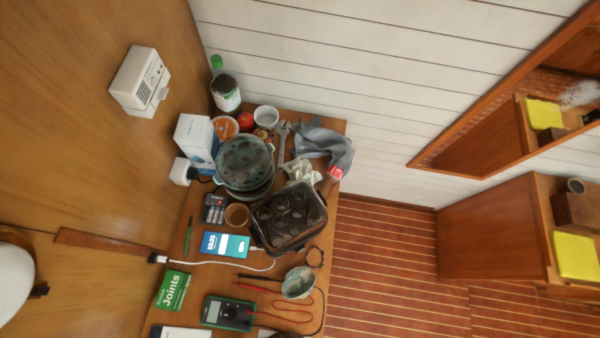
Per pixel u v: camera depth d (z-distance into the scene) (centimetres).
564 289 155.9
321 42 72.0
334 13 63.8
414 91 83.5
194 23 72.3
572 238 105.6
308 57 77.6
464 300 166.8
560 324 165.8
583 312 169.5
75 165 41.8
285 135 97.4
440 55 69.9
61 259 42.3
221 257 81.3
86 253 47.4
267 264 81.5
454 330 160.1
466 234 150.6
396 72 77.6
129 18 47.9
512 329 162.7
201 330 73.3
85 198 45.0
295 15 65.9
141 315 71.2
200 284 78.1
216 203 84.3
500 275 122.6
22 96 32.4
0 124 30.6
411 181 147.3
